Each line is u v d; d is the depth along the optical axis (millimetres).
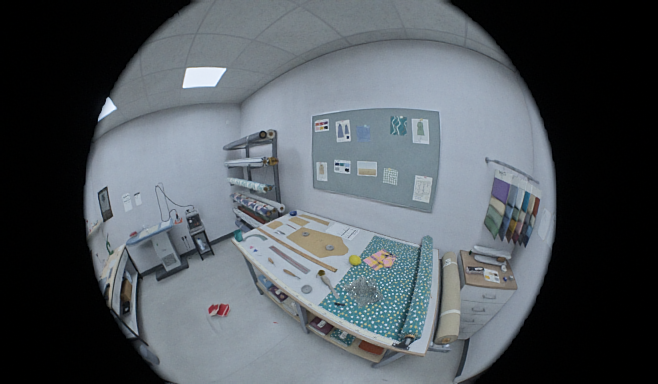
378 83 945
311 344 990
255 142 1671
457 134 698
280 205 1909
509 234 352
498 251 504
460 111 605
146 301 604
